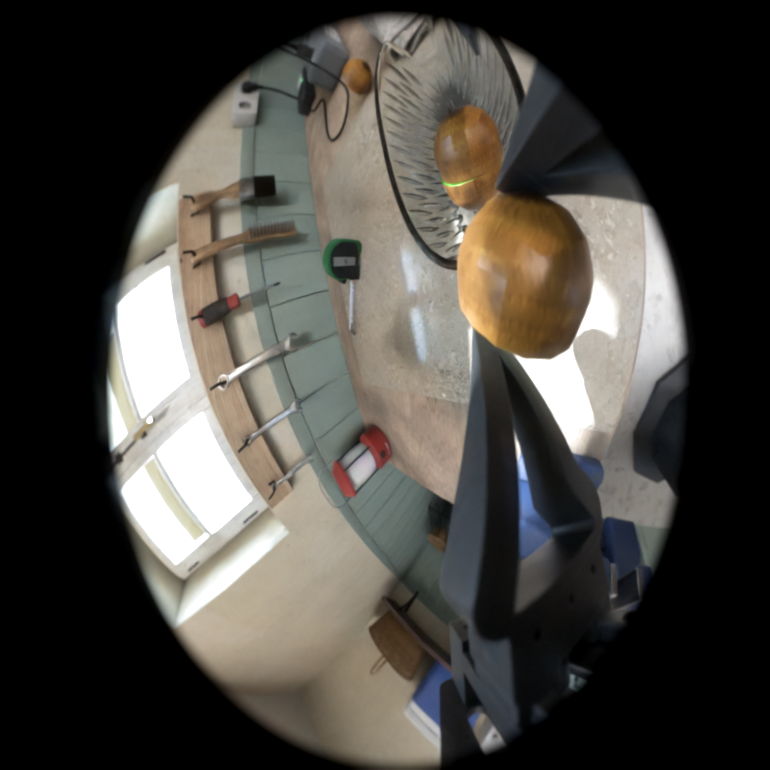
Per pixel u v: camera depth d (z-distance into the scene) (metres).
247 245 0.172
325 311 0.371
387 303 0.229
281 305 0.275
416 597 0.775
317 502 0.397
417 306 0.193
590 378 0.066
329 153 0.154
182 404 0.134
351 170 0.150
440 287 0.159
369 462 0.374
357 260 0.222
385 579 0.745
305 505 0.364
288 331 0.300
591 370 0.064
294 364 0.324
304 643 0.260
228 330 0.186
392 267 0.194
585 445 0.080
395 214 0.151
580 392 0.077
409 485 0.797
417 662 0.319
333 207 0.218
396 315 0.226
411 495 0.830
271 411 0.290
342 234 0.235
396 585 0.878
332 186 0.192
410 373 0.252
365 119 0.085
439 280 0.156
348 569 0.501
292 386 0.331
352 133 0.107
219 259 0.130
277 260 0.242
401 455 0.394
